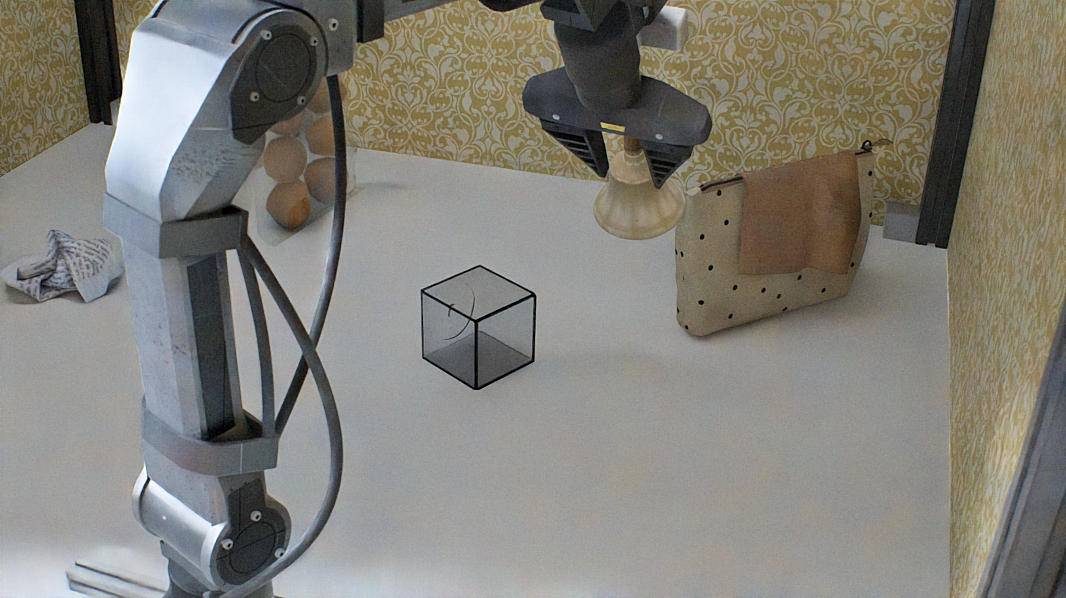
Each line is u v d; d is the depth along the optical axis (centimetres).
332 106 67.4
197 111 55.6
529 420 105.8
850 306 125.3
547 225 140.6
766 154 143.6
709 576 88.3
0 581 85.0
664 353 116.2
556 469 99.6
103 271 124.2
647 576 88.2
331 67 60.3
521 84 149.1
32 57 152.5
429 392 109.3
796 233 115.8
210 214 59.4
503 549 90.6
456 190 148.8
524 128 151.9
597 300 125.1
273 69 57.3
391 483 97.4
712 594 86.6
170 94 56.8
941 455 102.1
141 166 57.4
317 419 105.0
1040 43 86.6
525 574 88.2
